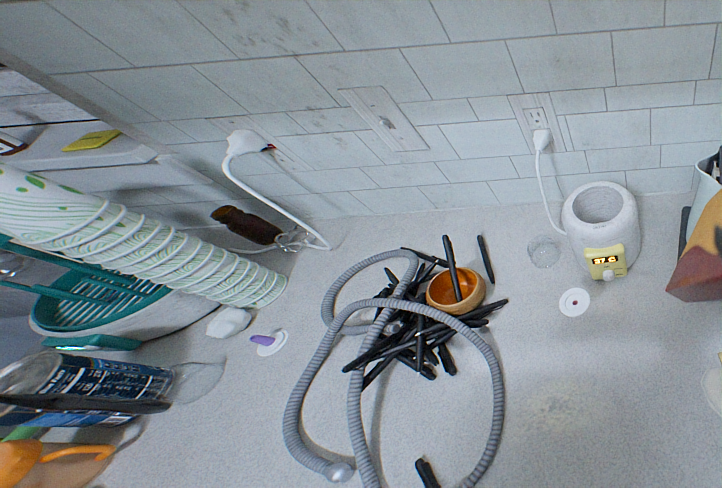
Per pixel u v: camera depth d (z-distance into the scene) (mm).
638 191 646
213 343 501
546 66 421
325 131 486
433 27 375
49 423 378
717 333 469
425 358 469
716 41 406
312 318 519
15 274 606
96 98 424
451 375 445
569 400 424
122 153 479
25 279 599
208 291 475
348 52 393
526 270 556
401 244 607
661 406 414
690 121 508
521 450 392
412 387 444
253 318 525
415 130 490
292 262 594
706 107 487
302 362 475
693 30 393
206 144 494
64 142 507
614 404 418
